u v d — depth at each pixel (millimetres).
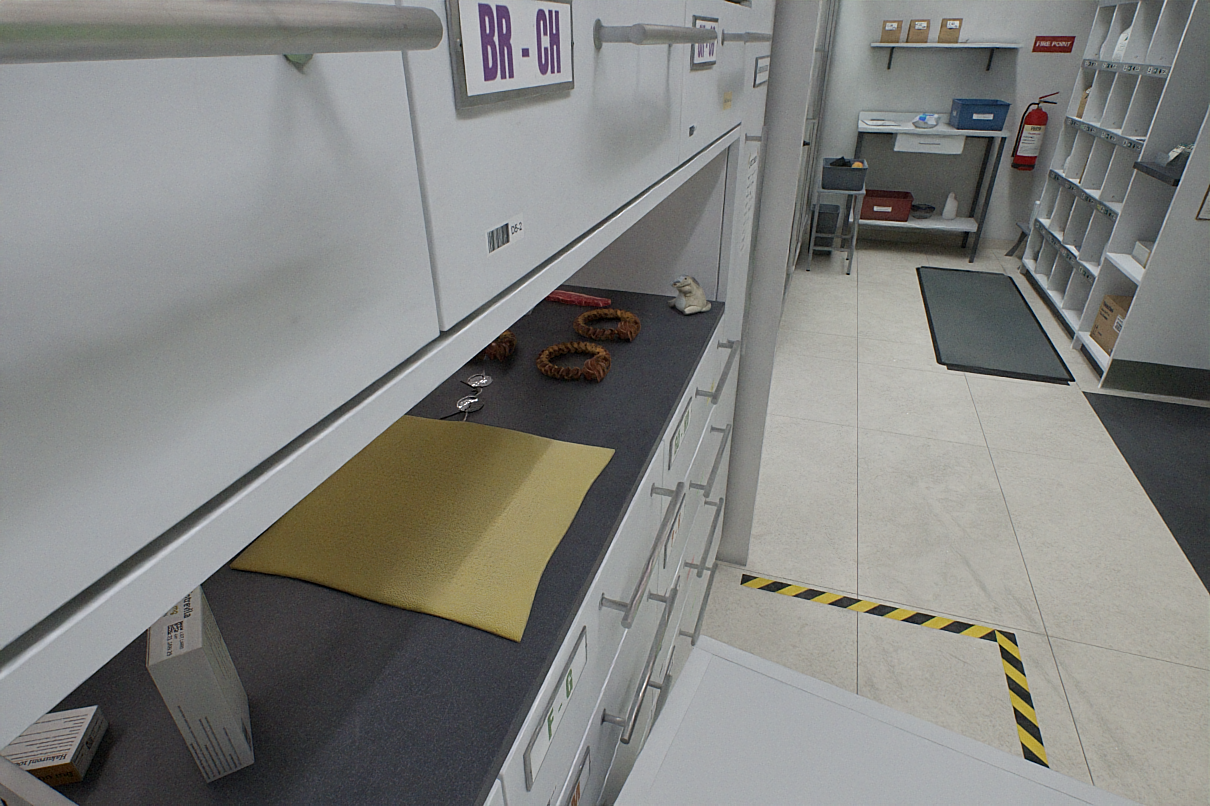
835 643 1770
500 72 314
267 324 207
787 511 2267
